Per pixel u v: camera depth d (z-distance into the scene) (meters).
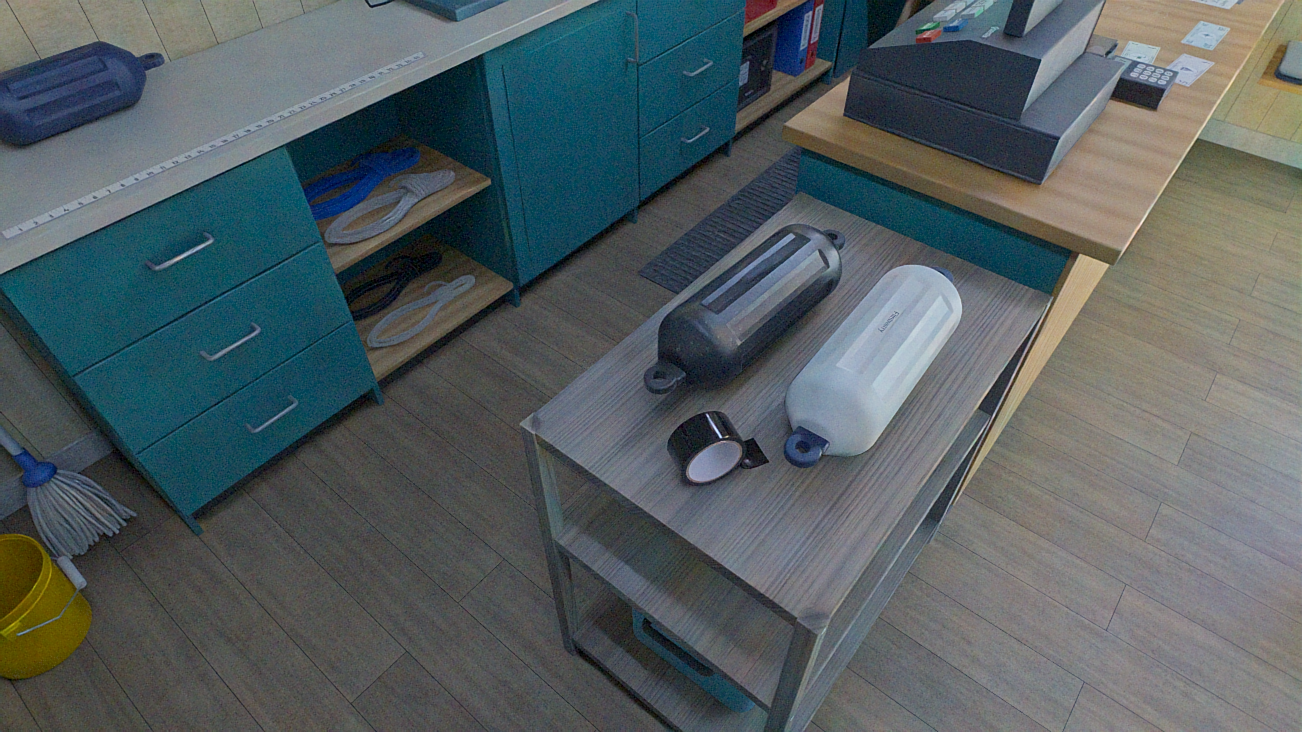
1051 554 1.887
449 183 2.156
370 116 2.251
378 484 2.045
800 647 0.971
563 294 2.574
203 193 1.529
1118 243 1.254
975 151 1.405
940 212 1.438
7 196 1.407
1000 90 1.325
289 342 1.857
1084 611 1.784
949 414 1.161
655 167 2.743
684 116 2.736
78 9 1.621
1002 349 1.256
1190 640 1.734
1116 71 1.461
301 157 2.141
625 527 1.373
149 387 1.630
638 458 1.108
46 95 1.484
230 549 1.912
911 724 1.613
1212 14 1.885
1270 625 1.757
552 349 2.393
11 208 1.380
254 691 1.670
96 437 2.073
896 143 1.476
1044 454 2.098
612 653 1.621
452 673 1.694
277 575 1.862
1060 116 1.344
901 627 1.760
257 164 1.589
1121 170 1.405
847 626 1.242
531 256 2.424
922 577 1.846
